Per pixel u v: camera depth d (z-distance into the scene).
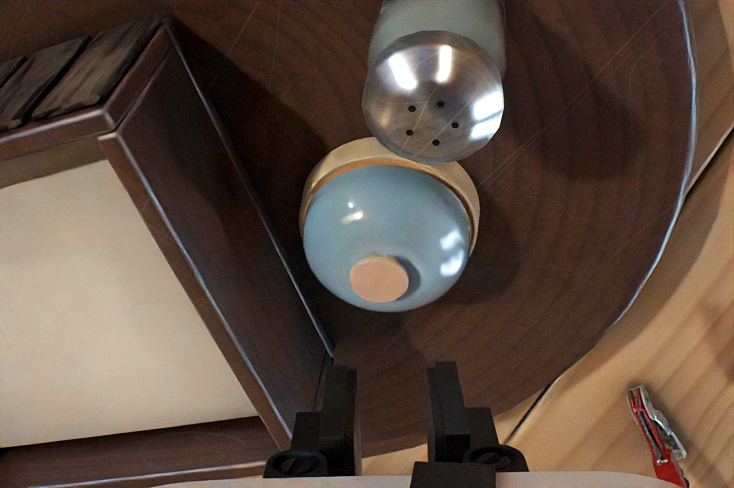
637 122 0.355
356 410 0.208
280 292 0.396
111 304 0.373
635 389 0.496
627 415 0.511
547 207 0.384
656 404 0.503
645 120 0.354
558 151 0.367
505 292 0.416
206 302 0.333
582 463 0.540
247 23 0.347
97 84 0.296
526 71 0.347
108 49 0.324
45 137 0.295
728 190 0.413
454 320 0.429
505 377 0.449
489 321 0.427
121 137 0.294
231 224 0.362
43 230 0.352
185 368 0.392
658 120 0.353
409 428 0.480
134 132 0.302
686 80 0.340
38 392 0.414
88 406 0.415
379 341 0.443
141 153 0.304
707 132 0.396
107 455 0.424
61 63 0.331
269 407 0.365
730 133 0.398
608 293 0.409
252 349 0.356
